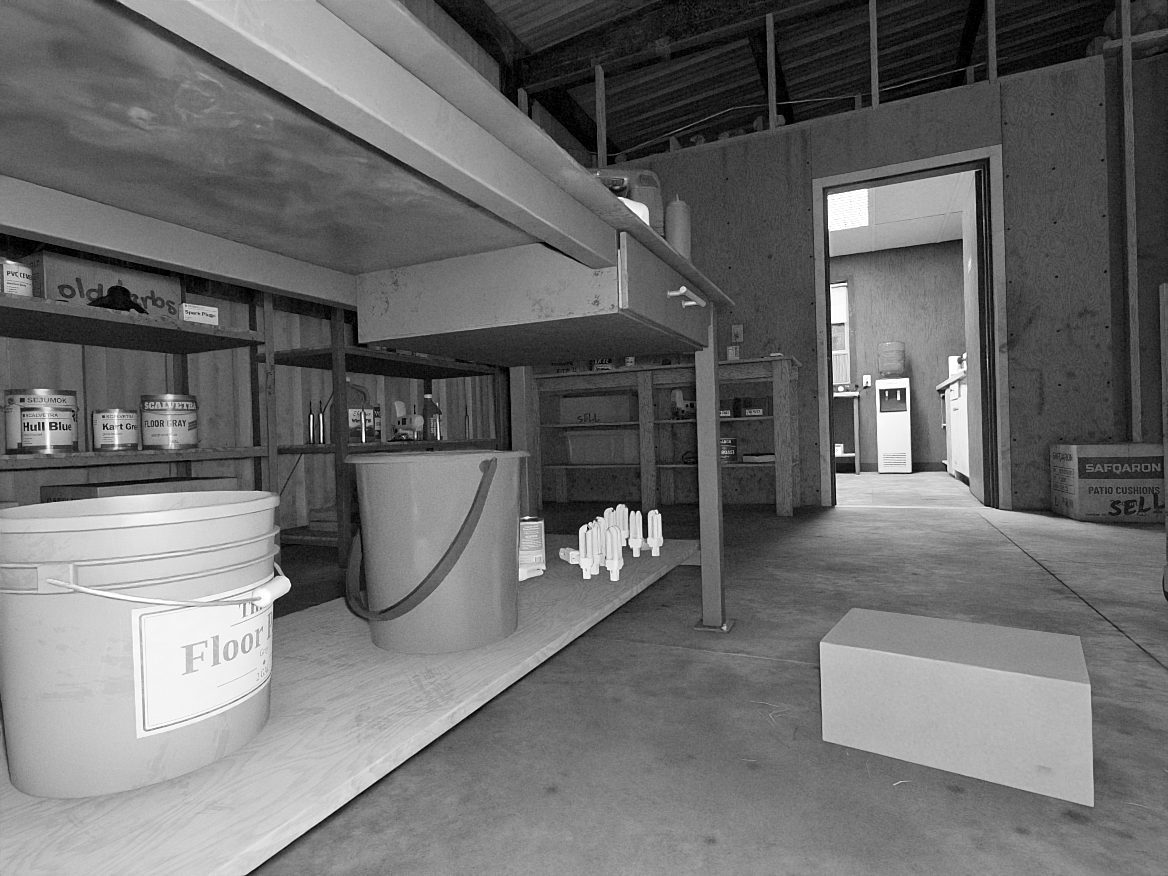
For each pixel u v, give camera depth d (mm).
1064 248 3489
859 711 985
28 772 528
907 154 3805
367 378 3679
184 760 556
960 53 5623
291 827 485
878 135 3869
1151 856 729
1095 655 1353
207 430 2783
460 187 670
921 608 1737
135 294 2085
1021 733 864
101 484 1935
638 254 1057
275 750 595
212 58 531
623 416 4170
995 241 3621
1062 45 6016
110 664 524
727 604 1837
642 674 1325
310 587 2217
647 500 4008
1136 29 3481
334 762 569
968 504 3911
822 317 4019
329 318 3175
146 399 2187
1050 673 861
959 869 717
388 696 713
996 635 1021
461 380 4525
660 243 1091
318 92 480
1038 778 854
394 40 515
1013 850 746
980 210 3772
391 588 854
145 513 528
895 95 6617
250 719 615
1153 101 3397
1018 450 3595
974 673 895
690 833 796
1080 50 6133
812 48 5645
